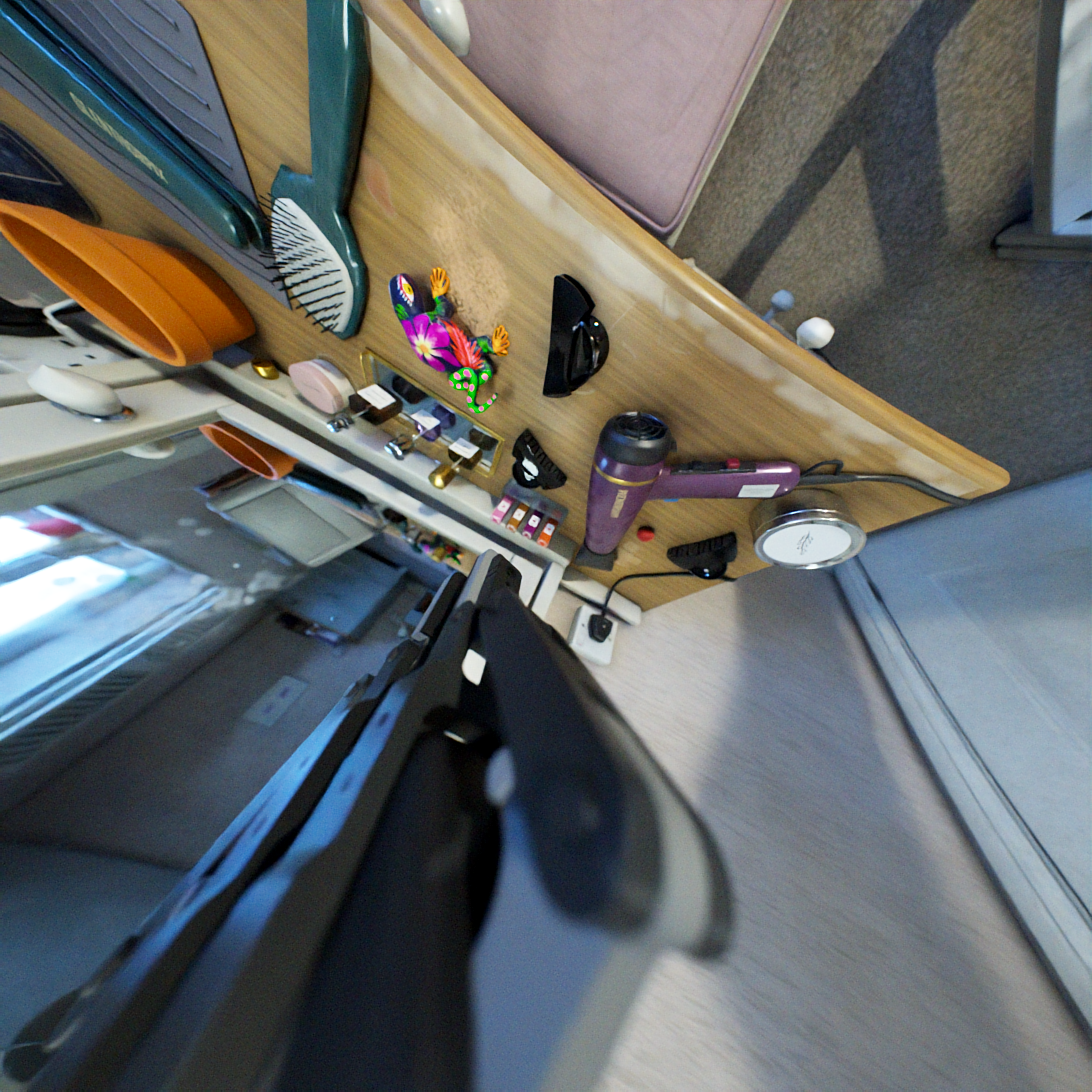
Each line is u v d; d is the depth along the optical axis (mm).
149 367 389
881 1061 408
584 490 395
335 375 386
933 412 767
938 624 814
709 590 756
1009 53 497
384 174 232
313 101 211
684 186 364
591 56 330
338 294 283
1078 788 601
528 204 212
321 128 217
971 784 663
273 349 411
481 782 51
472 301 269
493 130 197
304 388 389
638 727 485
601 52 327
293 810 55
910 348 699
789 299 387
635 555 464
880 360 725
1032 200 559
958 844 632
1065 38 424
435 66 191
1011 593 756
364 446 425
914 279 634
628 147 355
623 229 205
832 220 611
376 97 208
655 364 253
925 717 746
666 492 297
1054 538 754
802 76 535
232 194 271
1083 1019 543
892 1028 429
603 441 262
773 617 803
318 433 442
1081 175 470
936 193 570
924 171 559
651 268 212
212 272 352
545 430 343
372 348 348
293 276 299
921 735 737
